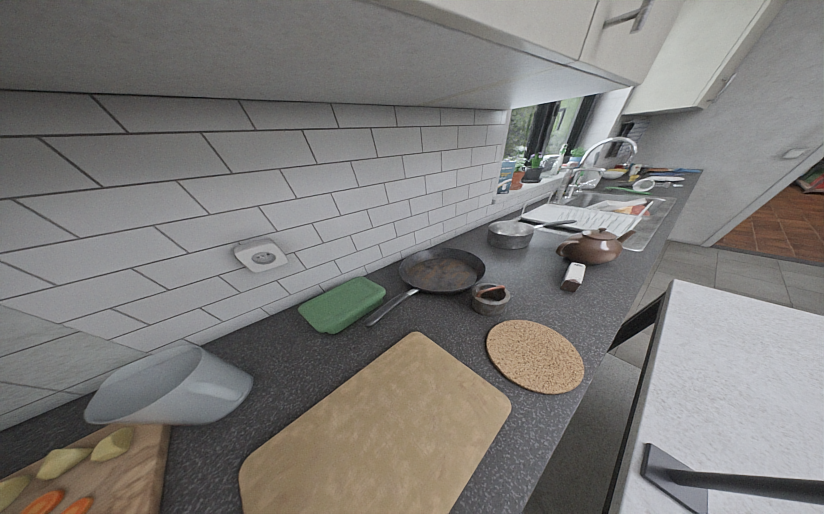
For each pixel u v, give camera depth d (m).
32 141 0.232
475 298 0.459
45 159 0.242
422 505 0.226
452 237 0.883
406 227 0.676
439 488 0.236
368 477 0.248
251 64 0.198
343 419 0.304
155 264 0.348
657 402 0.369
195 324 0.435
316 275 0.558
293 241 0.471
